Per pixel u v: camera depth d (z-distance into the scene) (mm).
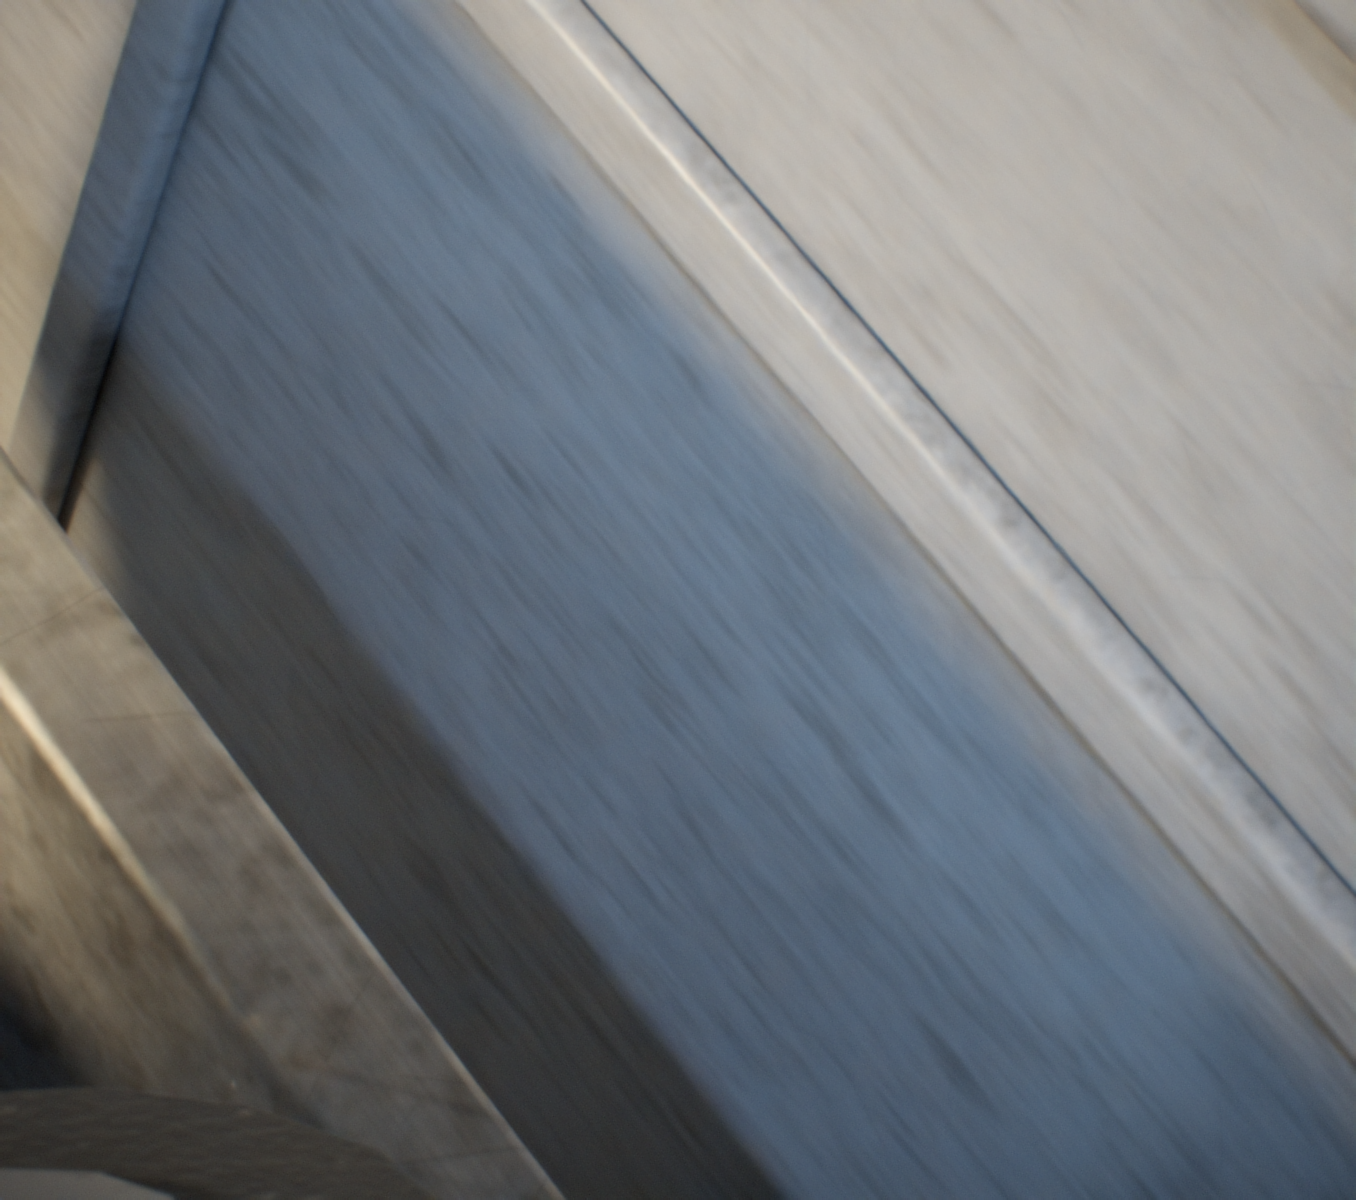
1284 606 354
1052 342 366
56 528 275
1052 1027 418
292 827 561
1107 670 370
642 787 470
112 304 523
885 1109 456
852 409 386
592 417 441
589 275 428
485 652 488
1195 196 340
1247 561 356
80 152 521
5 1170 55
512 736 492
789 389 394
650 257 416
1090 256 355
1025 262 364
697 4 389
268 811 266
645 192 399
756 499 420
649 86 398
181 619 561
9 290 561
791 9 376
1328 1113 383
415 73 440
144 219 506
